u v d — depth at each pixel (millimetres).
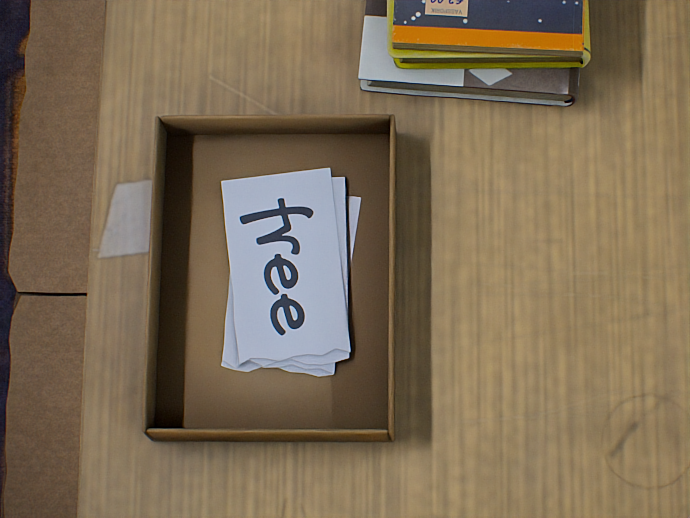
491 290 1048
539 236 1057
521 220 1060
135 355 1040
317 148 1071
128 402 1032
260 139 1073
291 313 1036
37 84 1623
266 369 1033
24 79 1879
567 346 1038
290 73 1089
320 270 1044
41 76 1626
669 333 1040
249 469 1020
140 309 1048
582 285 1049
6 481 1529
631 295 1047
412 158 1072
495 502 1013
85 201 1588
